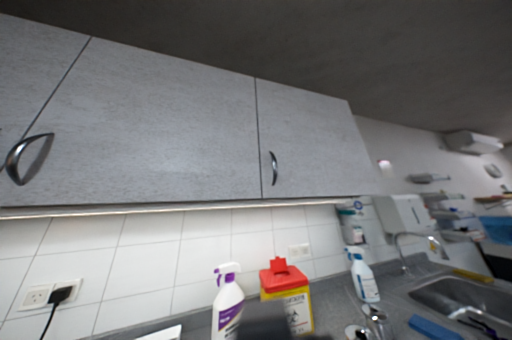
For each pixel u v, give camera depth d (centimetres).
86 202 26.2
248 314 7.6
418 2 55.0
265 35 63.8
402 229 77.1
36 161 26.2
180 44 66.0
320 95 64.0
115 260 46.2
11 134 26.5
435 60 78.9
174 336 37.5
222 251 56.4
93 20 56.4
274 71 81.6
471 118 141.1
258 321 6.9
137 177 30.2
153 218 53.5
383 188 101.8
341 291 60.3
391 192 102.9
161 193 30.5
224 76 49.7
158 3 52.4
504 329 53.5
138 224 51.5
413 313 47.5
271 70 80.9
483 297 60.0
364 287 54.8
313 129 53.8
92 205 29.0
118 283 44.6
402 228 77.2
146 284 46.4
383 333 38.9
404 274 70.0
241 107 46.7
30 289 38.6
